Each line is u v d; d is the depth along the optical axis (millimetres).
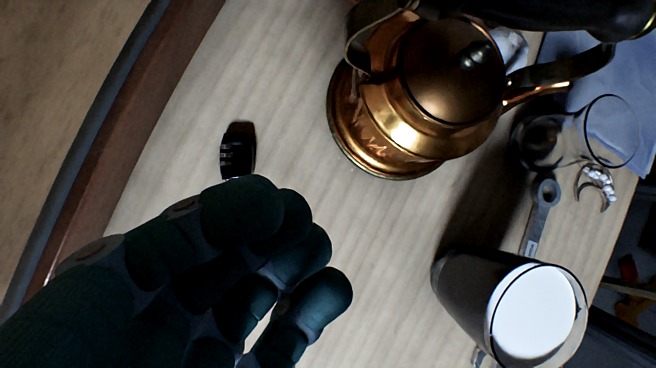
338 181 271
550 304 183
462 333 282
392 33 187
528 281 181
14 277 184
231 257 77
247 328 85
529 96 205
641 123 303
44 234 197
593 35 110
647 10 94
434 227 280
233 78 263
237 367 87
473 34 168
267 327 96
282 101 267
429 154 194
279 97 267
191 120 259
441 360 279
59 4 121
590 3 93
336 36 273
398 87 175
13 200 144
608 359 1314
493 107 176
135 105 210
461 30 166
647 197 634
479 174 286
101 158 203
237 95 263
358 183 273
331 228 270
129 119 211
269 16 267
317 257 92
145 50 207
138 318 59
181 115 258
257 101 265
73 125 165
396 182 277
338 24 274
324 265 96
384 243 275
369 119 199
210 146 260
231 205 62
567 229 296
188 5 212
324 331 268
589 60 152
